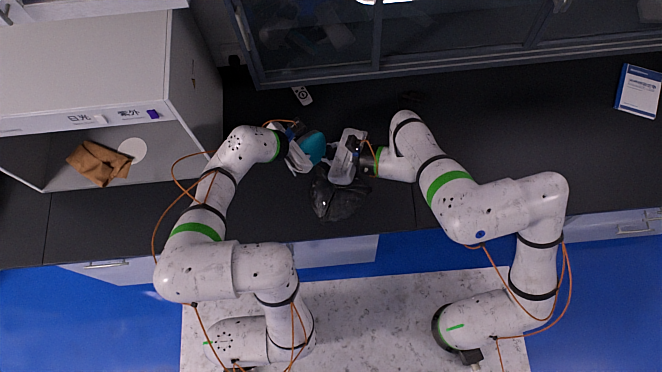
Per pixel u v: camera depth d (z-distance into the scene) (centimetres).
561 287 237.8
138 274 214.4
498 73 186.0
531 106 180.1
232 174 131.8
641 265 240.1
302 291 155.0
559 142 174.2
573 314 232.9
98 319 241.4
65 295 246.6
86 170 173.8
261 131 132.7
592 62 186.0
